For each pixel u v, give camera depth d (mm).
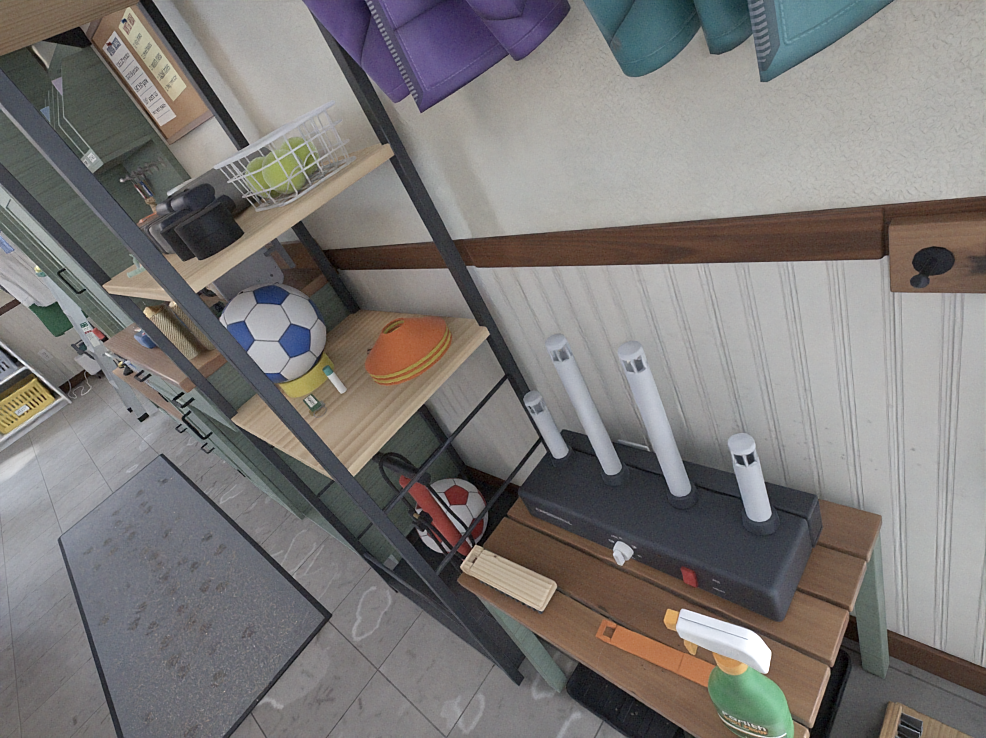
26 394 5260
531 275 950
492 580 939
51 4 853
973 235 493
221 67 1119
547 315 1001
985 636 862
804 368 727
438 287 1176
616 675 774
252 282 1433
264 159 831
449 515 1488
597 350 979
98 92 1468
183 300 702
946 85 451
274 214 815
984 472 668
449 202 955
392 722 1368
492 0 503
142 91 1413
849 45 472
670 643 775
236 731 1549
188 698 1712
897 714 893
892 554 865
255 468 1869
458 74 593
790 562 714
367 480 1595
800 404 773
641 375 695
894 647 1013
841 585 739
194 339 1319
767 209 612
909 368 636
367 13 634
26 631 2430
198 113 1302
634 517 859
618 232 750
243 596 1969
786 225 598
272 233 769
